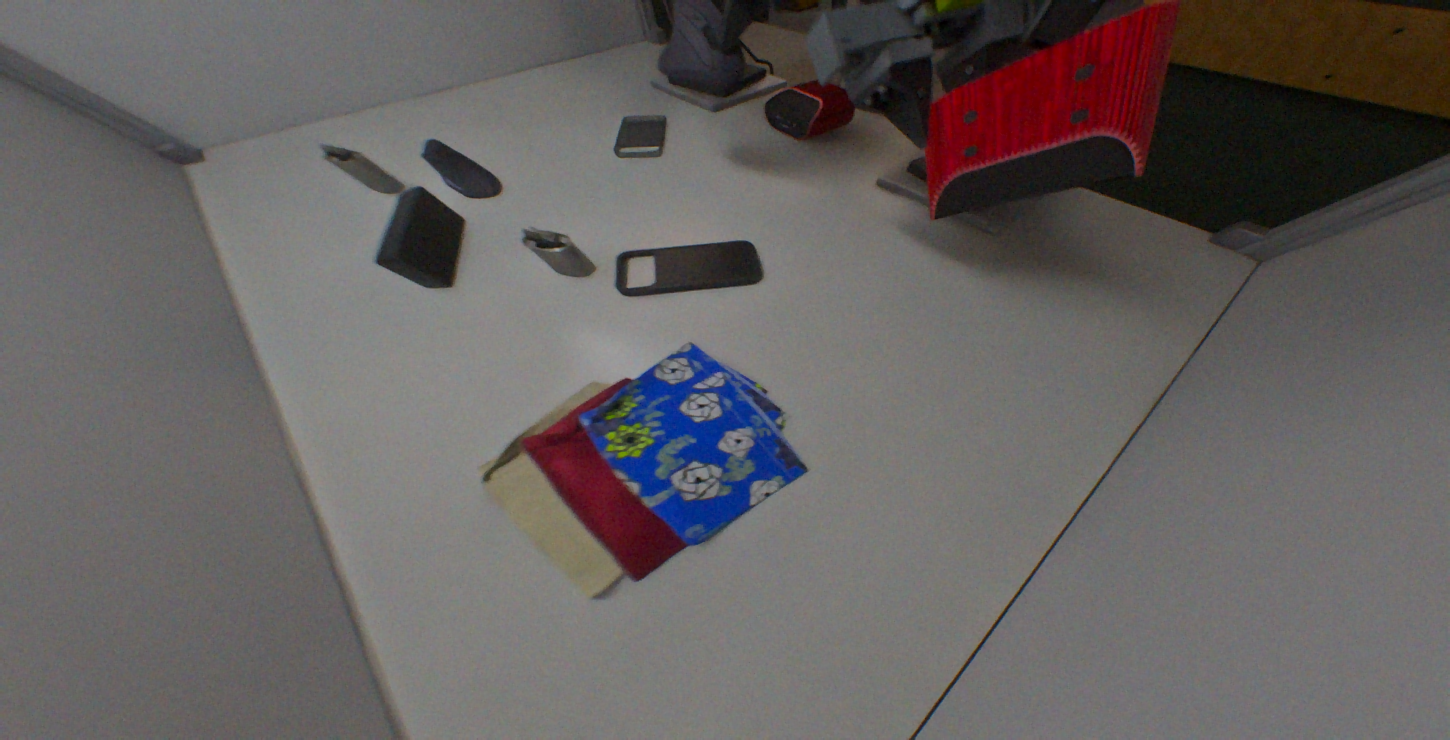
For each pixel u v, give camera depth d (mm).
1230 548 161
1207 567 160
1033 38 300
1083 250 385
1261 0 656
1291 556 144
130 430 208
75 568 154
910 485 251
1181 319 331
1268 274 341
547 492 241
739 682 194
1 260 232
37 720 122
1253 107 765
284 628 186
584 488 228
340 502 247
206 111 496
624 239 401
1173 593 160
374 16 520
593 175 473
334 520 241
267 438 263
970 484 251
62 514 164
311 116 559
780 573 222
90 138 400
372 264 381
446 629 208
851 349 315
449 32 578
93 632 144
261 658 171
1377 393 177
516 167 486
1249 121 783
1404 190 284
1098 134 180
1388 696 102
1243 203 889
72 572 153
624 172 477
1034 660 175
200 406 247
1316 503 154
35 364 201
